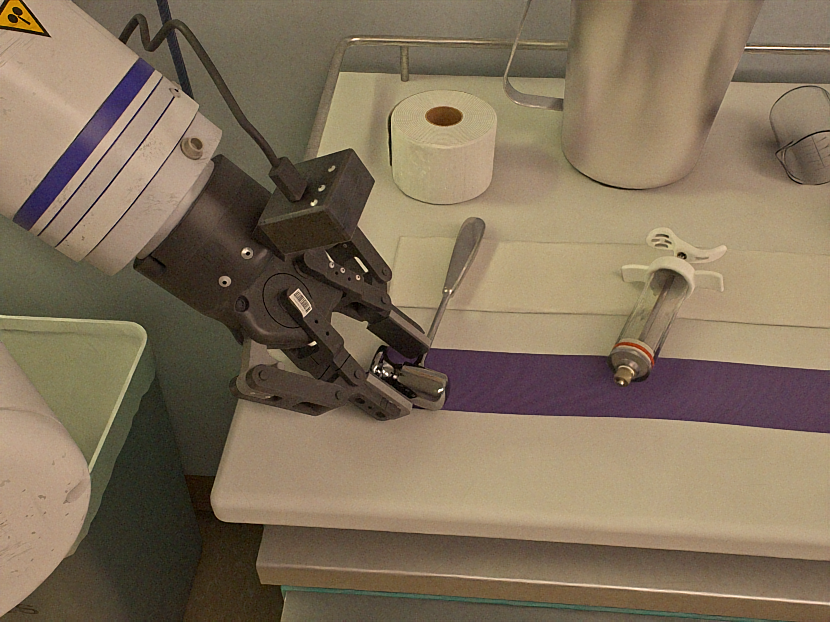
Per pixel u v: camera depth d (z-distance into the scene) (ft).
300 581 1.515
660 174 2.006
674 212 1.996
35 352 3.712
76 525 0.919
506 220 1.977
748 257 1.862
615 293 1.777
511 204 2.024
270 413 1.548
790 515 1.387
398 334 1.552
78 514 0.911
